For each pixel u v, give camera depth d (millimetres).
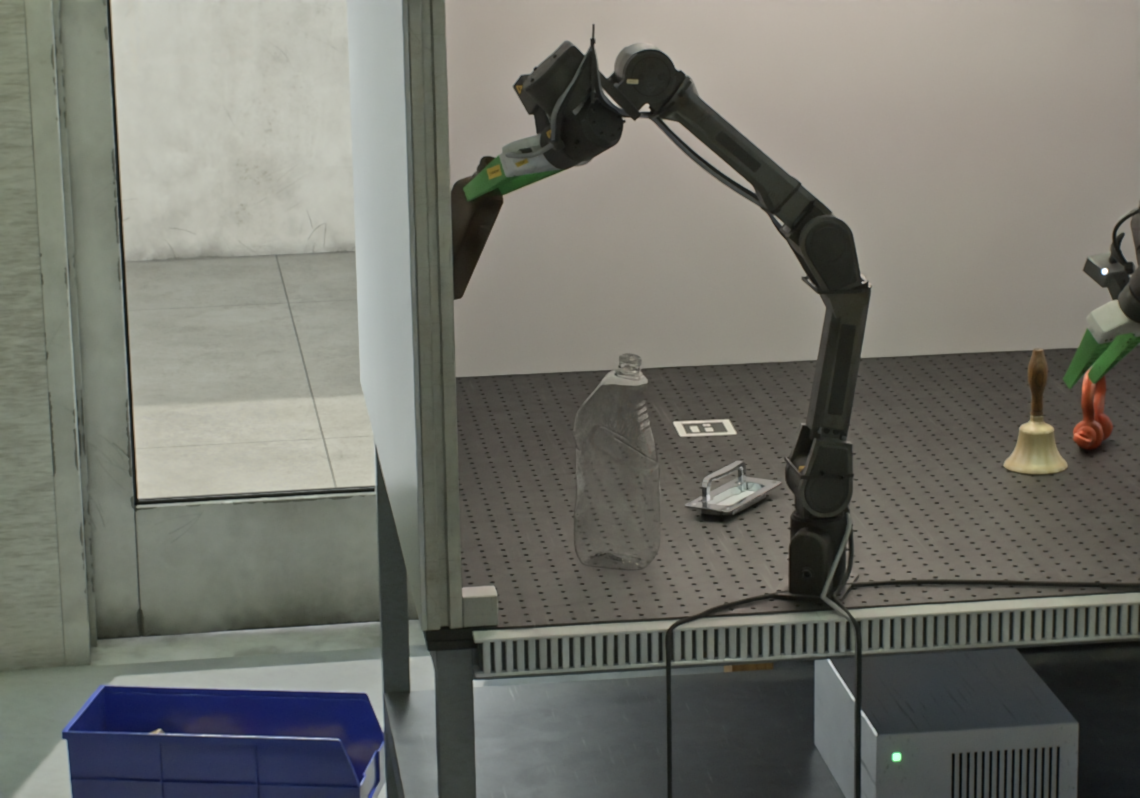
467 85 4333
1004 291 4519
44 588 5288
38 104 5085
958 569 3475
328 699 4651
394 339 3526
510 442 4065
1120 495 3766
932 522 3663
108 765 4508
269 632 5480
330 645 5408
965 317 4520
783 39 4380
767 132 4410
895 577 3449
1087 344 3730
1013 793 3875
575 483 3860
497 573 3488
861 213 4459
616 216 4410
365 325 4188
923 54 4414
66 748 4927
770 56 4384
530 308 4426
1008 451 3984
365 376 4256
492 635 3278
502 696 4459
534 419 4184
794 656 3320
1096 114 4472
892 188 4457
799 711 4376
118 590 5414
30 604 5291
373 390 4056
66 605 5301
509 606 3367
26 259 5144
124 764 4505
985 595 3379
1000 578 3440
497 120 4352
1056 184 4490
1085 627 3363
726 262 4449
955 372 4416
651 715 4369
